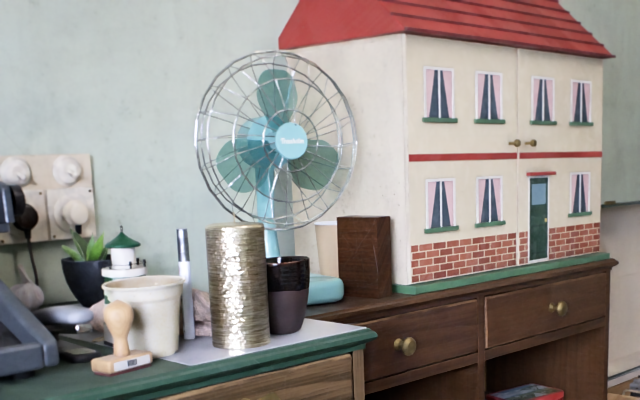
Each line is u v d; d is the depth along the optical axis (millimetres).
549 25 1926
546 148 1889
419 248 1634
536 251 1908
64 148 1494
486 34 1690
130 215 1600
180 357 1037
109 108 1544
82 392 898
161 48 1602
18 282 1465
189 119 1664
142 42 1573
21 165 1421
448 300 1676
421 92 1587
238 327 1068
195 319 1152
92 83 1515
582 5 2562
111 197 1568
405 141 1580
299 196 1789
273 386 1088
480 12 1759
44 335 950
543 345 2247
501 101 1754
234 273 1055
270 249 1597
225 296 1062
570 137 1950
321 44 1670
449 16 1658
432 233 1656
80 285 1391
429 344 1652
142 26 1569
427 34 1570
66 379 948
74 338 1172
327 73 1680
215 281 1064
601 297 2084
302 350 1101
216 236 1050
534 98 1836
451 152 1666
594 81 1994
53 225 1479
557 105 1899
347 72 1645
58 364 1022
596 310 2075
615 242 2822
